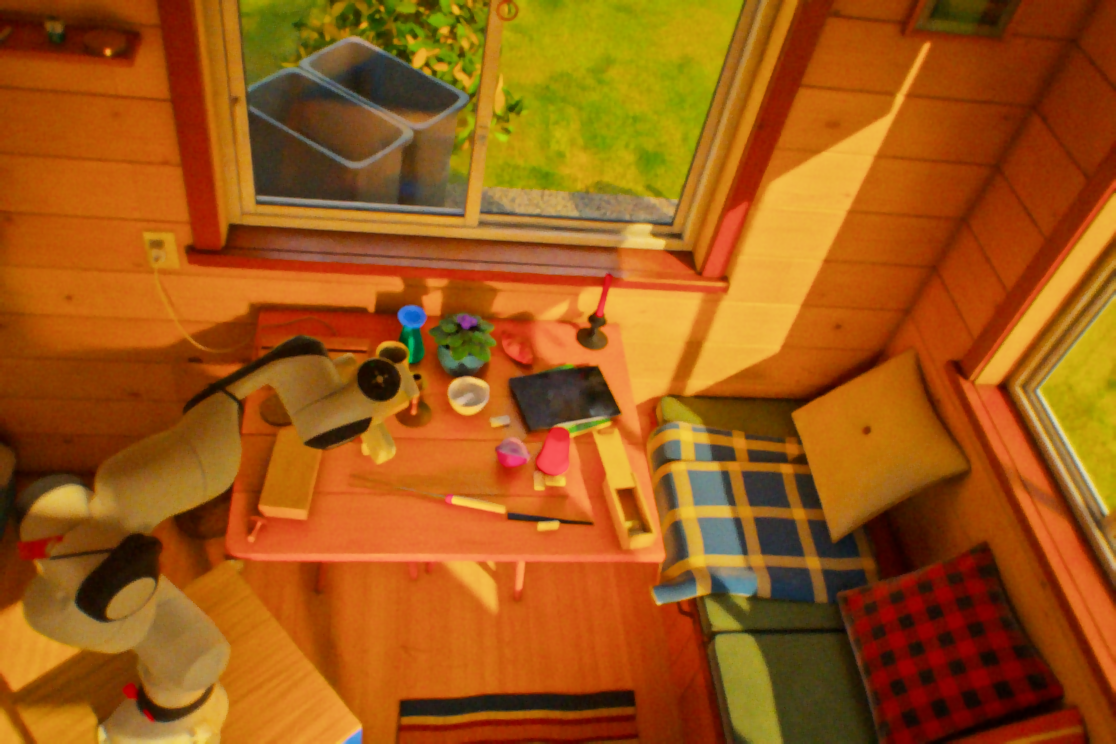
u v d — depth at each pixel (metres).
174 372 2.643
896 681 2.222
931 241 2.509
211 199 2.194
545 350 2.532
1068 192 2.090
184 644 1.449
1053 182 2.138
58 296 2.399
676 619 2.692
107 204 2.202
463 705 2.626
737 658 2.332
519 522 2.162
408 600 2.819
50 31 1.813
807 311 2.671
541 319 2.606
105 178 2.149
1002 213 2.309
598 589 2.938
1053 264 2.107
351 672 2.649
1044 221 2.162
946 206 2.421
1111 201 1.973
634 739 2.634
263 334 2.374
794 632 2.412
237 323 2.524
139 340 2.538
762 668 2.322
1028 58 2.115
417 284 2.470
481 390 2.353
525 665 2.738
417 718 2.582
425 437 2.281
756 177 2.278
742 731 2.216
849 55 2.071
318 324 2.472
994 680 2.110
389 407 1.485
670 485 2.661
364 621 2.754
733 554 2.519
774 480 2.707
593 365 2.490
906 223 2.454
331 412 1.446
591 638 2.825
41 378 2.616
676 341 2.725
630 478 2.233
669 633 2.750
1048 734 2.003
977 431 2.311
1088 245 2.063
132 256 2.323
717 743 2.295
